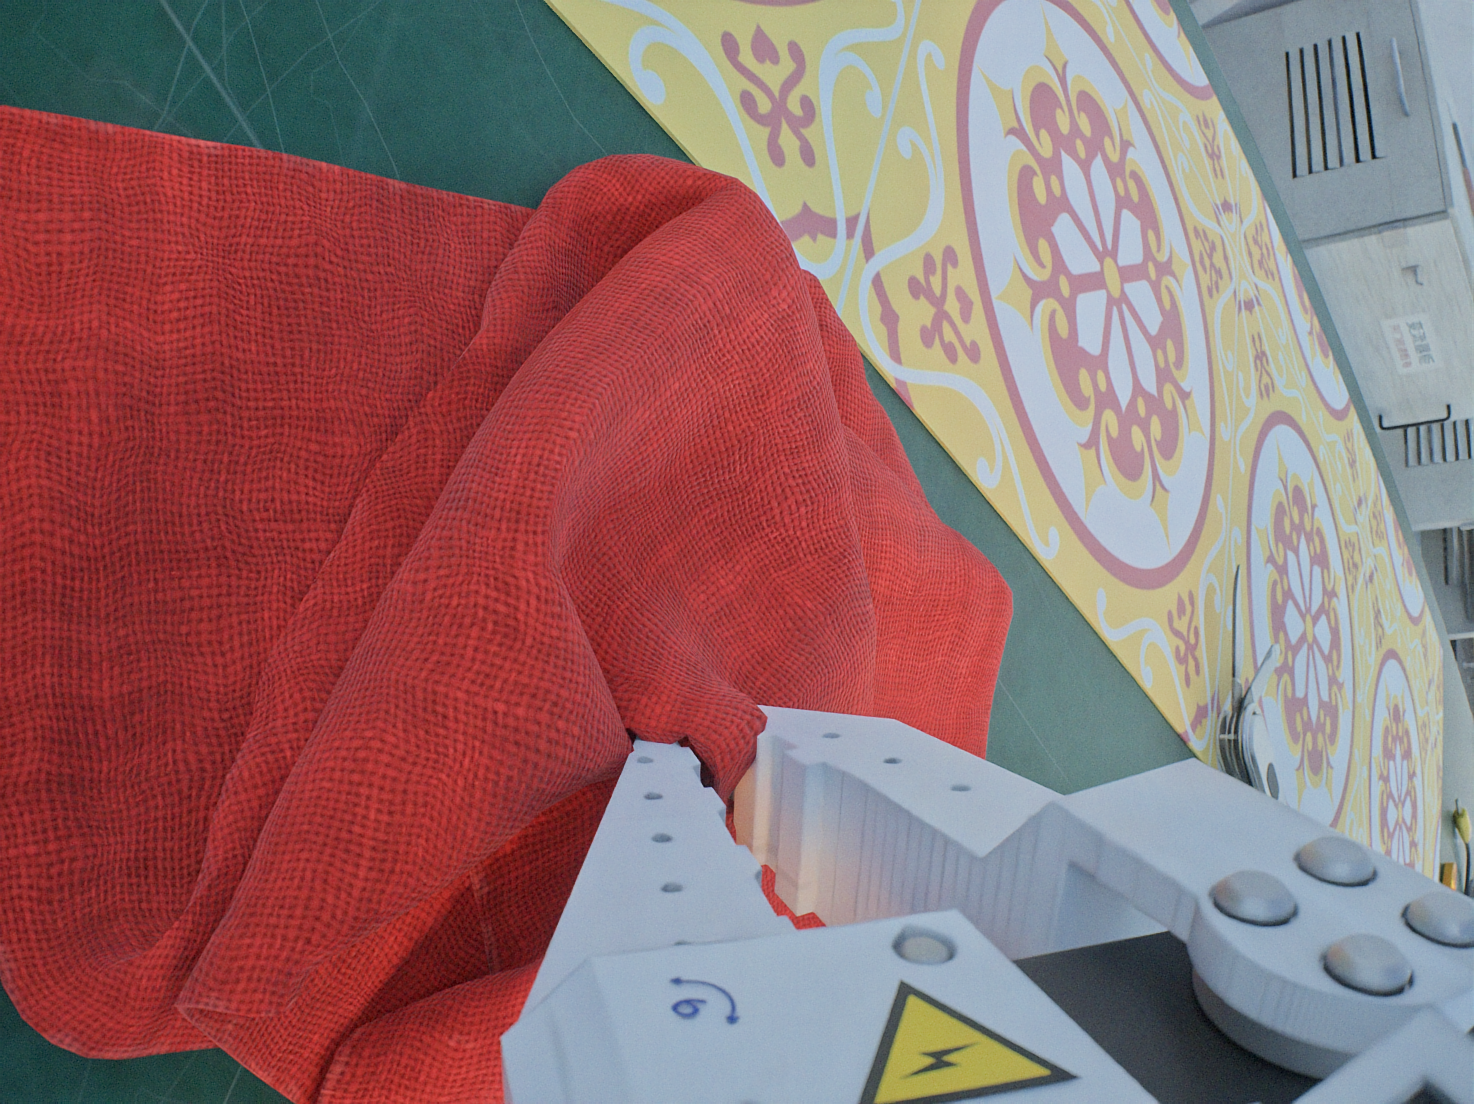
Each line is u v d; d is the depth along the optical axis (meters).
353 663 0.122
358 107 0.149
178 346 0.126
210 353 0.129
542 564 0.122
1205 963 0.077
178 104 0.130
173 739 0.122
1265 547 0.427
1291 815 0.092
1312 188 2.014
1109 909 0.098
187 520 0.126
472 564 0.122
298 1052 0.126
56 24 0.119
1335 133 2.039
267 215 0.135
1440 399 2.165
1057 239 0.309
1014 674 0.265
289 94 0.141
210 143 0.131
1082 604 0.294
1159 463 0.348
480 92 0.165
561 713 0.121
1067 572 0.289
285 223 0.137
